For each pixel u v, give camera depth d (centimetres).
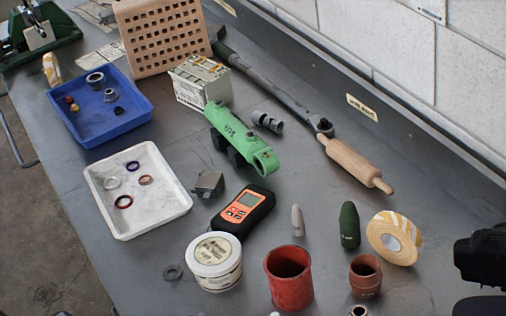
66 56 191.4
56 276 245.1
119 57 185.2
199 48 173.4
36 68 188.9
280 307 110.8
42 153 155.9
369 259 110.8
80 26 205.3
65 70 185.0
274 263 111.4
